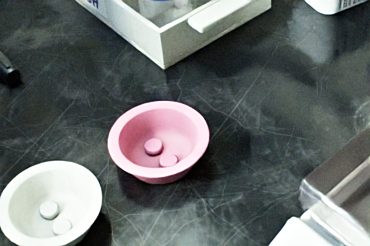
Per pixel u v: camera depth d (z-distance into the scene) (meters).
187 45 0.429
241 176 0.355
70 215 0.340
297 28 0.450
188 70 0.425
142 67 0.431
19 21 0.485
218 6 0.419
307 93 0.400
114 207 0.346
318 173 0.352
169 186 0.354
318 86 0.404
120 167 0.367
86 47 0.453
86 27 0.471
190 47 0.432
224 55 0.434
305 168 0.356
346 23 0.450
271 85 0.408
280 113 0.389
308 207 0.336
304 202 0.338
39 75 0.434
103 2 0.451
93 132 0.390
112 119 0.397
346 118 0.381
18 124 0.400
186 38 0.424
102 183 0.360
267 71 0.418
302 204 0.337
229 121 0.387
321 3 0.454
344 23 0.450
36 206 0.344
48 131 0.394
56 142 0.386
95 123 0.395
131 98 0.409
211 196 0.347
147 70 0.428
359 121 0.378
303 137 0.373
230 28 0.450
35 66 0.442
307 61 0.423
